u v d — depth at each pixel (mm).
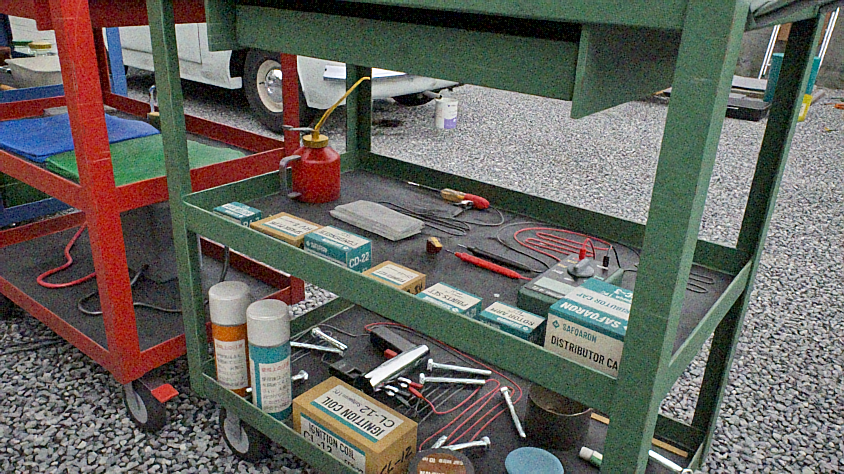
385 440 926
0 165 1219
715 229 2403
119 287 1092
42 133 1413
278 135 3376
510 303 825
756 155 3415
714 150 526
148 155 1282
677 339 761
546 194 2695
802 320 1799
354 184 1231
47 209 1856
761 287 1973
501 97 4597
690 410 1405
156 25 898
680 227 531
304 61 3015
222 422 1196
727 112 4260
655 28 503
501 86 645
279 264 889
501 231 1045
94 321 1332
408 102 4133
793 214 2600
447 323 727
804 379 1528
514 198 1121
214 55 3410
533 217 1107
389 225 1006
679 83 499
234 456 1222
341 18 747
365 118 1285
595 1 524
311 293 1824
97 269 1078
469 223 1065
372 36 727
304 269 858
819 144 3703
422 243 988
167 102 936
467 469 915
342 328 1347
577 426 1020
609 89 611
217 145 1439
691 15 480
